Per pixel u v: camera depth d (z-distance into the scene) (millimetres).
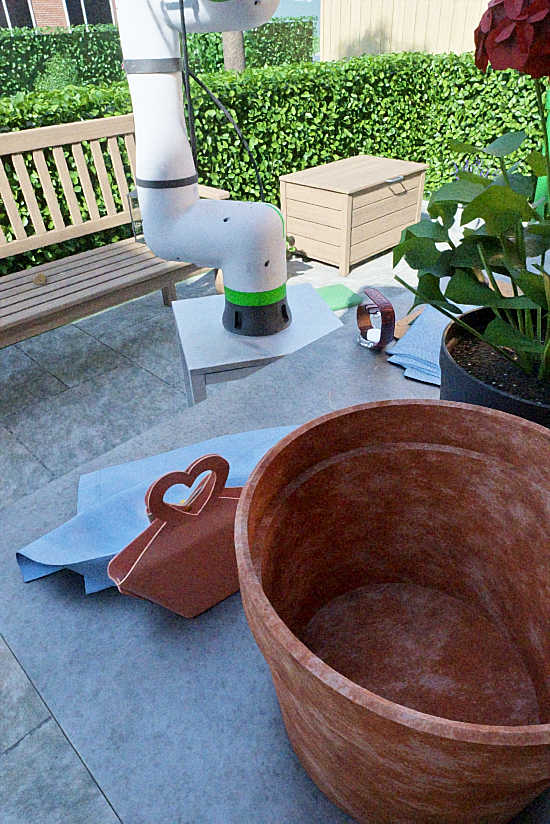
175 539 369
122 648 382
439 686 345
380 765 222
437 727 181
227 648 380
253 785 311
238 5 842
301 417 596
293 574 346
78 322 2768
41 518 487
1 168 2096
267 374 670
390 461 352
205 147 2997
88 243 2825
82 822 1025
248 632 389
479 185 382
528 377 425
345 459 342
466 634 373
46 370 2396
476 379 388
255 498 282
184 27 884
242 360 1079
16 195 2430
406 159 4318
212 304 1297
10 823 1027
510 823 291
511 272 366
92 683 362
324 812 299
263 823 296
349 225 2960
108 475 516
